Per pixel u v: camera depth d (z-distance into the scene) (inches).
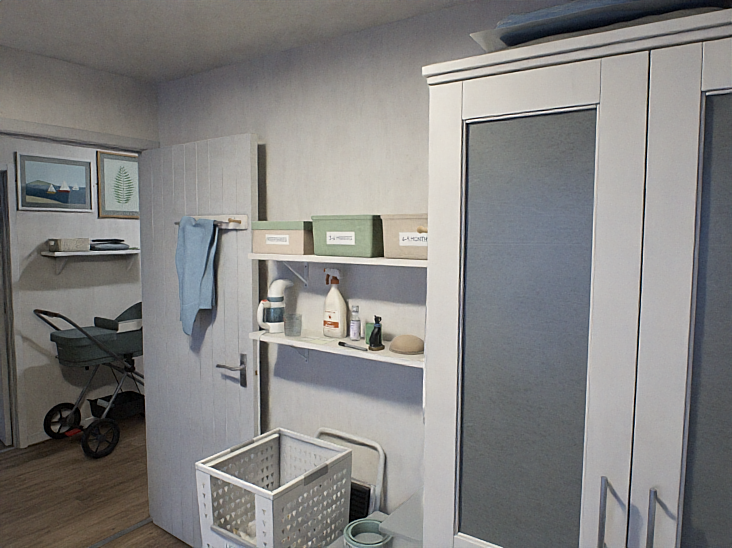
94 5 69.99
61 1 68.62
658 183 37.25
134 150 106.69
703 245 36.33
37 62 89.36
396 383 79.20
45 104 90.83
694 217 36.11
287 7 70.98
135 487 128.58
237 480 63.66
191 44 85.16
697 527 37.49
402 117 75.84
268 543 61.47
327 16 73.97
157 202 103.81
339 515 71.83
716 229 35.83
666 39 36.24
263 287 94.24
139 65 95.95
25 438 151.07
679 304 36.95
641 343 38.51
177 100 105.19
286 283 85.96
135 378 172.59
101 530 109.64
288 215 89.72
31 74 88.68
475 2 68.50
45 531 108.79
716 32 34.54
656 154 37.20
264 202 92.82
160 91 108.24
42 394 155.05
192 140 103.20
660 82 36.77
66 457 145.03
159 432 108.42
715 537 36.87
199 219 91.23
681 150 36.30
